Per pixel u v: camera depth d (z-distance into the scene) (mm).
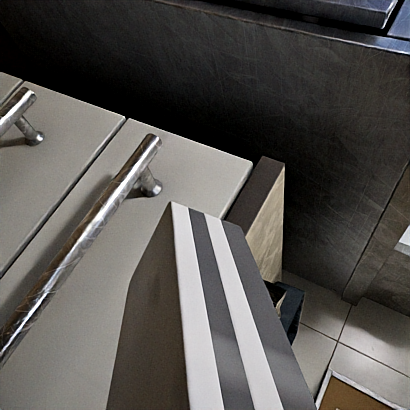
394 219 592
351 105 450
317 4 395
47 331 340
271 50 441
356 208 618
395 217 586
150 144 357
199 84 557
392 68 385
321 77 438
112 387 56
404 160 480
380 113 438
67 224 391
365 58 391
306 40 408
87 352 326
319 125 503
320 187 620
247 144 622
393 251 710
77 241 318
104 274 358
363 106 442
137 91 657
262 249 451
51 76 772
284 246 893
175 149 418
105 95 725
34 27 655
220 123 612
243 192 386
